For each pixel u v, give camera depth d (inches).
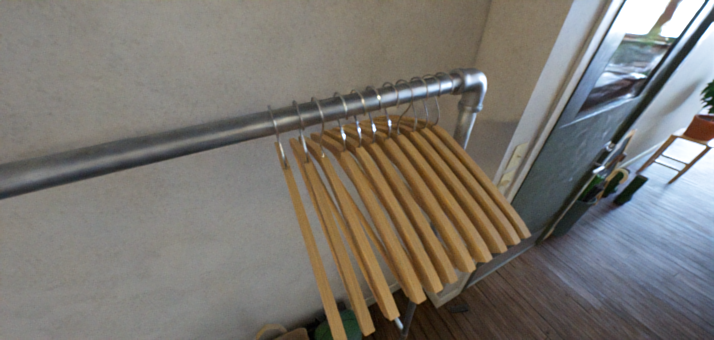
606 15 25.01
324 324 50.99
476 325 62.57
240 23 19.26
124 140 9.53
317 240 40.06
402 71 28.96
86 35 15.89
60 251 22.64
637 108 50.24
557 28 24.01
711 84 87.15
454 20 28.30
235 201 28.42
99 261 24.92
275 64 22.11
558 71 27.82
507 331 61.28
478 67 33.45
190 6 17.39
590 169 60.84
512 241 12.82
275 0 19.46
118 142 9.43
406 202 13.05
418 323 63.33
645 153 115.94
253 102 23.10
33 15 14.49
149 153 9.66
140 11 16.40
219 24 18.70
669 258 76.11
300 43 22.09
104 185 21.25
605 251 78.74
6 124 16.49
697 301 65.69
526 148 35.67
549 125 33.61
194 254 30.02
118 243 24.77
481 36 31.57
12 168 8.28
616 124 49.77
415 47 27.92
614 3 24.47
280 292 43.72
